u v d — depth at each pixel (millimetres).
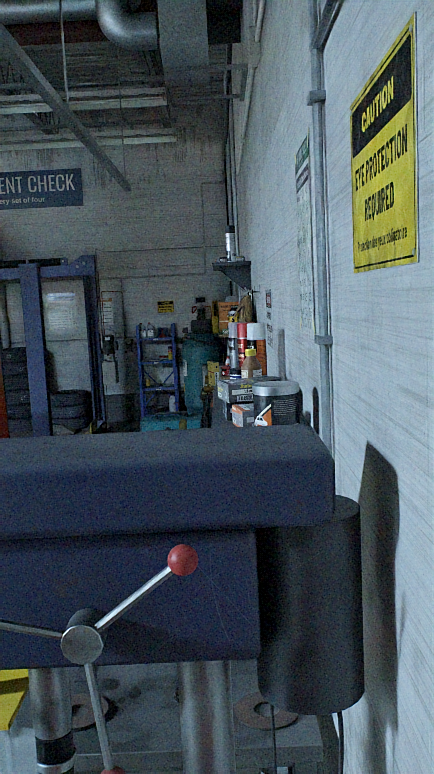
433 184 685
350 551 918
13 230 10735
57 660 912
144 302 10862
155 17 4012
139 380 10582
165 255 10767
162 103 7649
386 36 837
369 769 1184
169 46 3881
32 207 10682
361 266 1038
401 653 913
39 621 906
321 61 1328
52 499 864
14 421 10380
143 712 1647
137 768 1507
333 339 1345
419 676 828
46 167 10610
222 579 897
